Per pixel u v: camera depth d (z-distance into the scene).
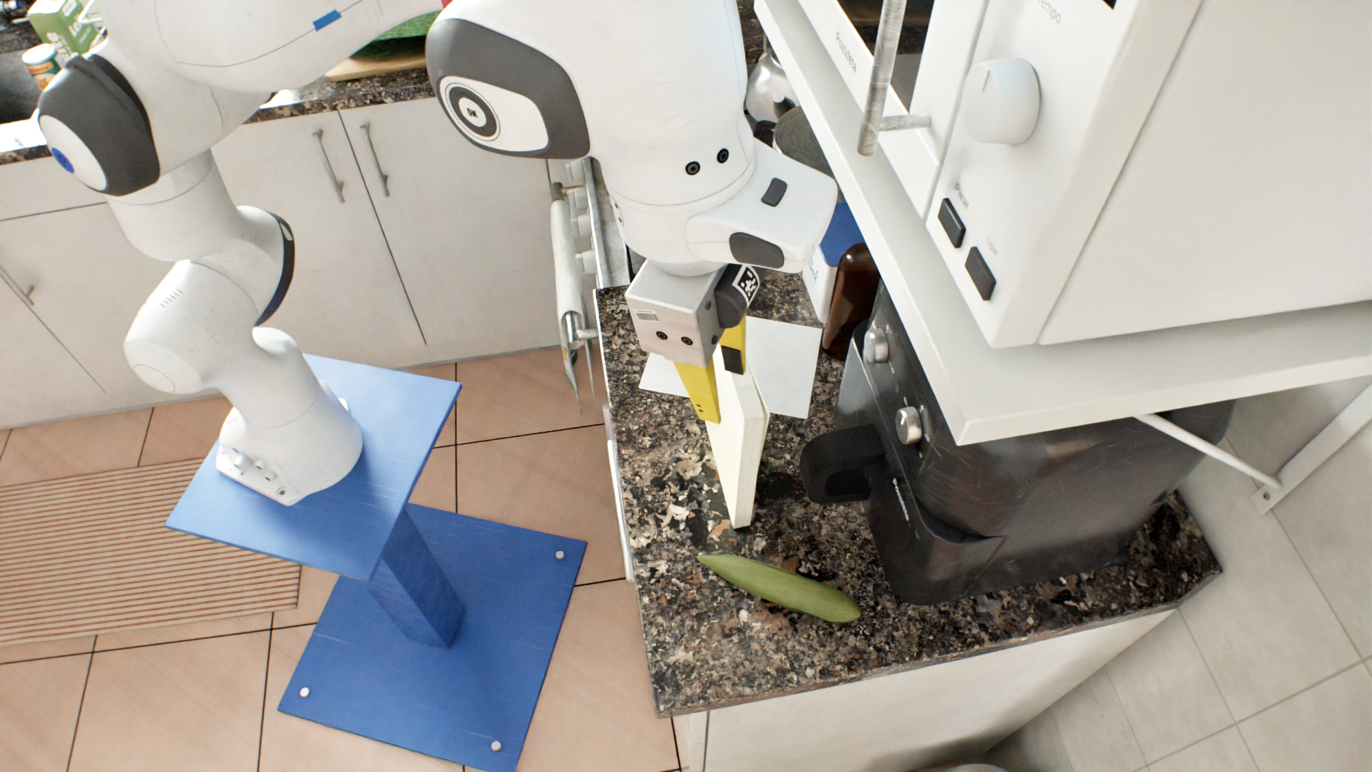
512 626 1.706
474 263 1.811
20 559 1.769
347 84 1.403
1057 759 1.152
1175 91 0.318
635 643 1.701
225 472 1.109
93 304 1.668
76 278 1.602
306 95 1.384
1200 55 0.304
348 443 1.117
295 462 1.052
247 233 0.826
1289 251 0.425
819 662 0.782
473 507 1.895
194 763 1.516
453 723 1.577
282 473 1.052
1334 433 0.608
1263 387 0.478
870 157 0.584
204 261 0.835
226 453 1.108
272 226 0.899
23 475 1.920
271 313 0.938
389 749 1.552
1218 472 0.760
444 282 1.839
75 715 1.561
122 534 1.819
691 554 0.852
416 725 1.572
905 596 0.785
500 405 2.076
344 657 1.652
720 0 0.350
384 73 1.421
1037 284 0.410
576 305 1.321
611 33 0.344
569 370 1.543
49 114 0.525
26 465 1.939
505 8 0.372
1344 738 0.629
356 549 1.051
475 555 1.805
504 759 1.537
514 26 0.373
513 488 1.928
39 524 1.828
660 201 0.420
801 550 0.856
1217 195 0.376
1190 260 0.415
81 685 1.600
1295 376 0.475
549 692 1.633
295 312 1.818
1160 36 0.295
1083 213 0.372
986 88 0.367
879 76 0.446
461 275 1.832
